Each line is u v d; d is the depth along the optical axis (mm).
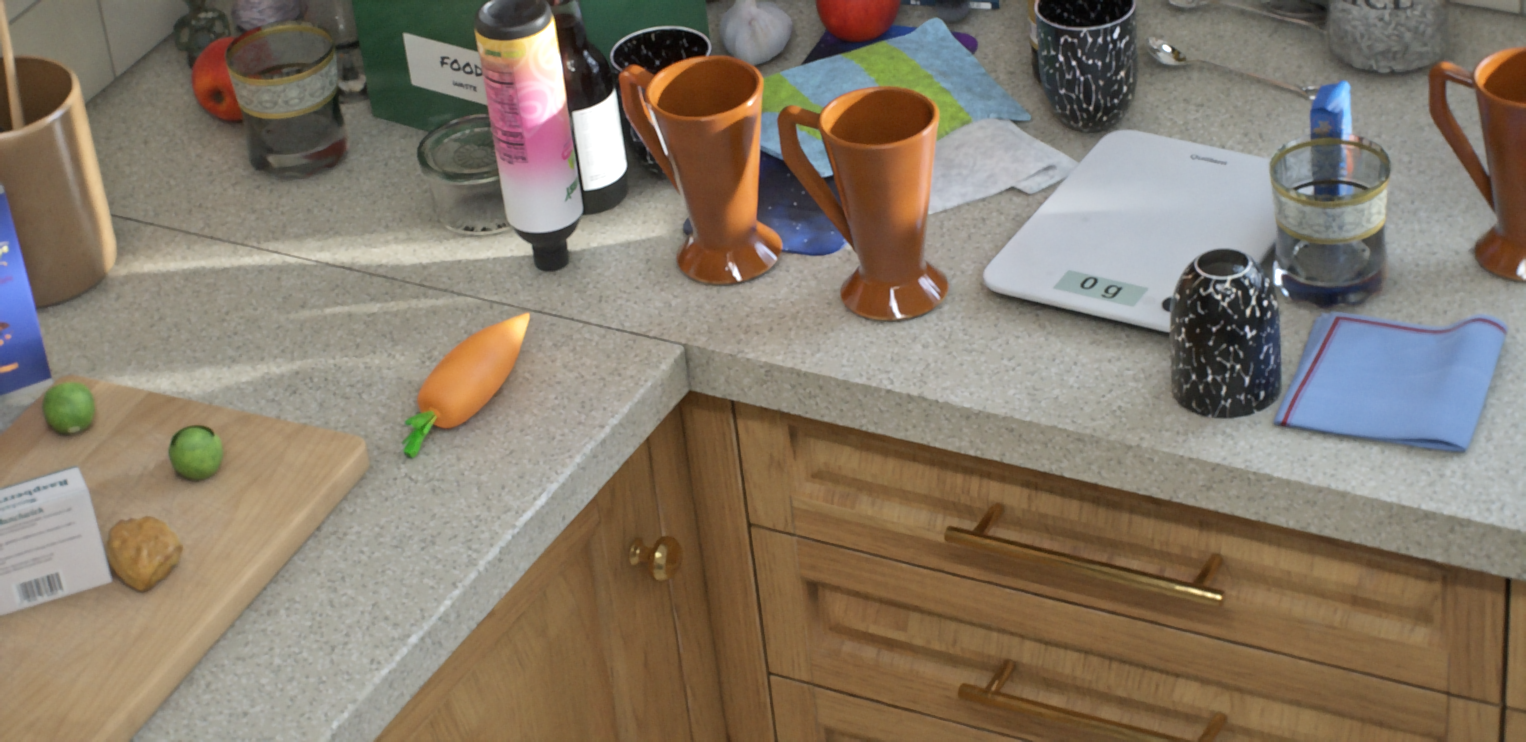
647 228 2573
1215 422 2312
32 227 2525
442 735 2348
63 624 2217
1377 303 2405
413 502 2326
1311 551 2341
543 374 2433
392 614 2230
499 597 2290
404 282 2550
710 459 2554
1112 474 2325
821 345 2429
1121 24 2559
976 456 2429
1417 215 2489
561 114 2465
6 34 2559
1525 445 2256
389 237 2598
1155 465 2302
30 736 2127
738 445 2538
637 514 2518
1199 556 2382
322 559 2284
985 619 2512
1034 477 2414
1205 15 2749
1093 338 2404
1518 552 2196
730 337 2448
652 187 2619
